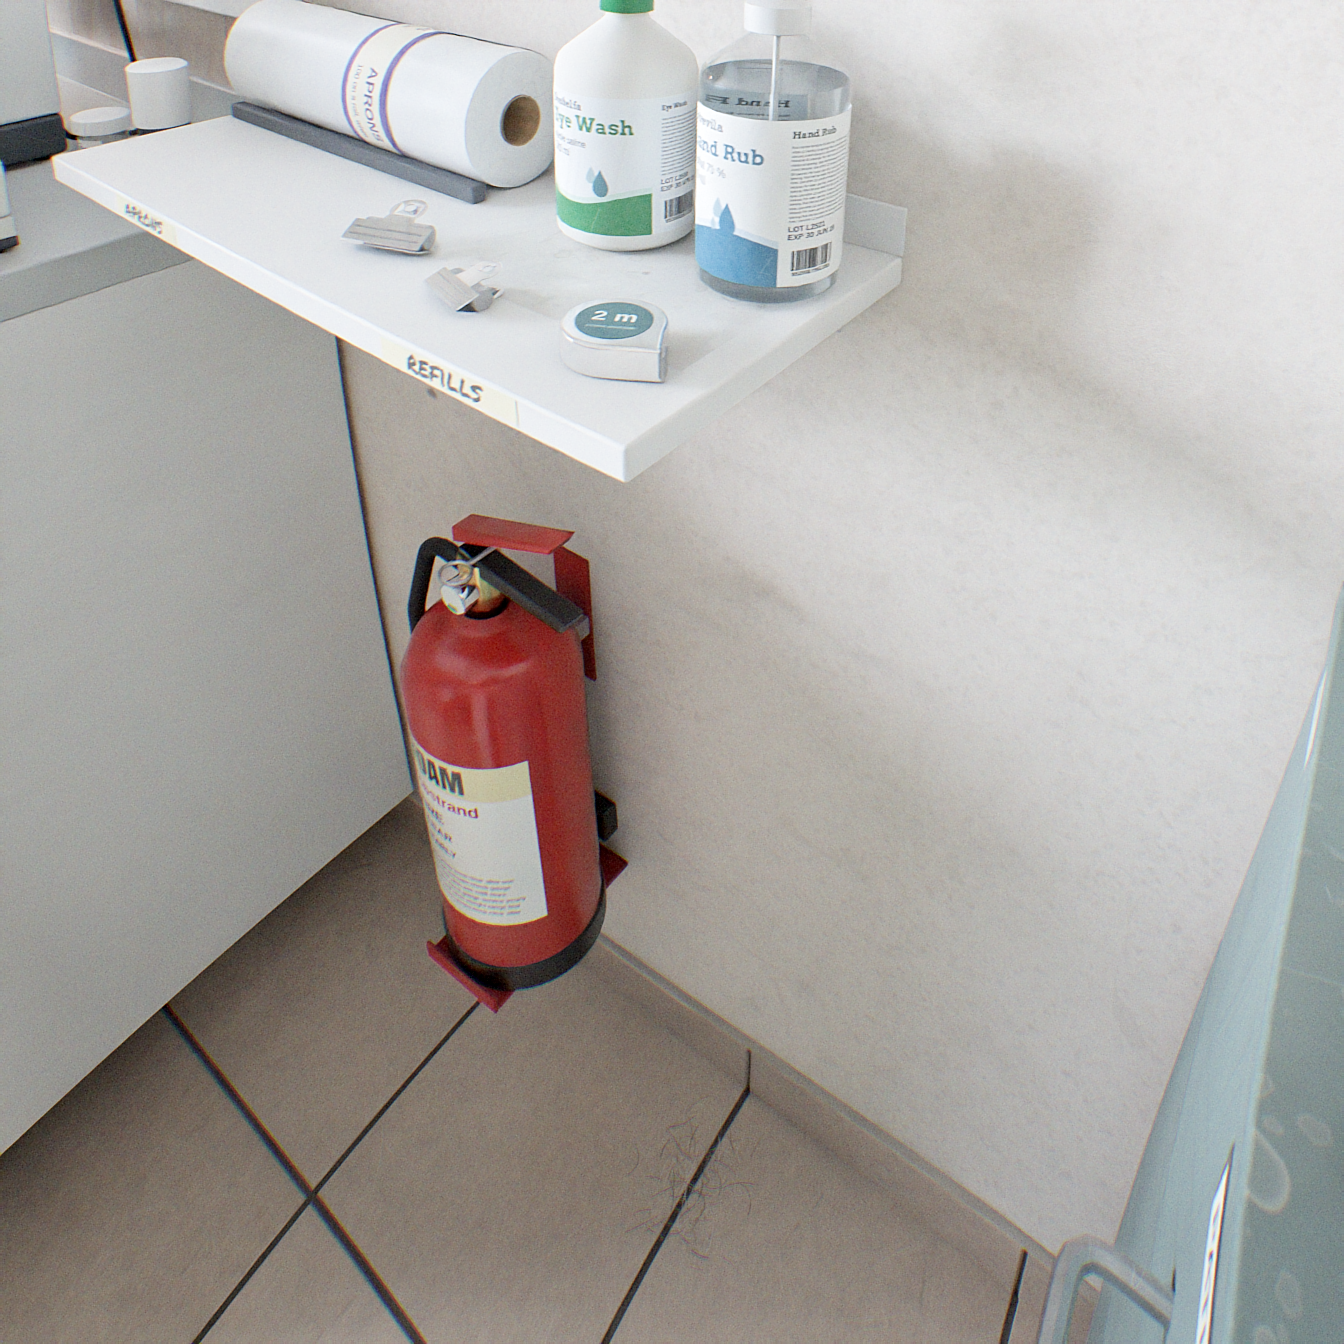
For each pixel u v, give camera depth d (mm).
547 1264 788
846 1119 848
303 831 983
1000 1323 772
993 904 689
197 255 552
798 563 697
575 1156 859
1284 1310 208
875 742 705
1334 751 360
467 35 739
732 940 876
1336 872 310
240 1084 889
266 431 875
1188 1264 299
